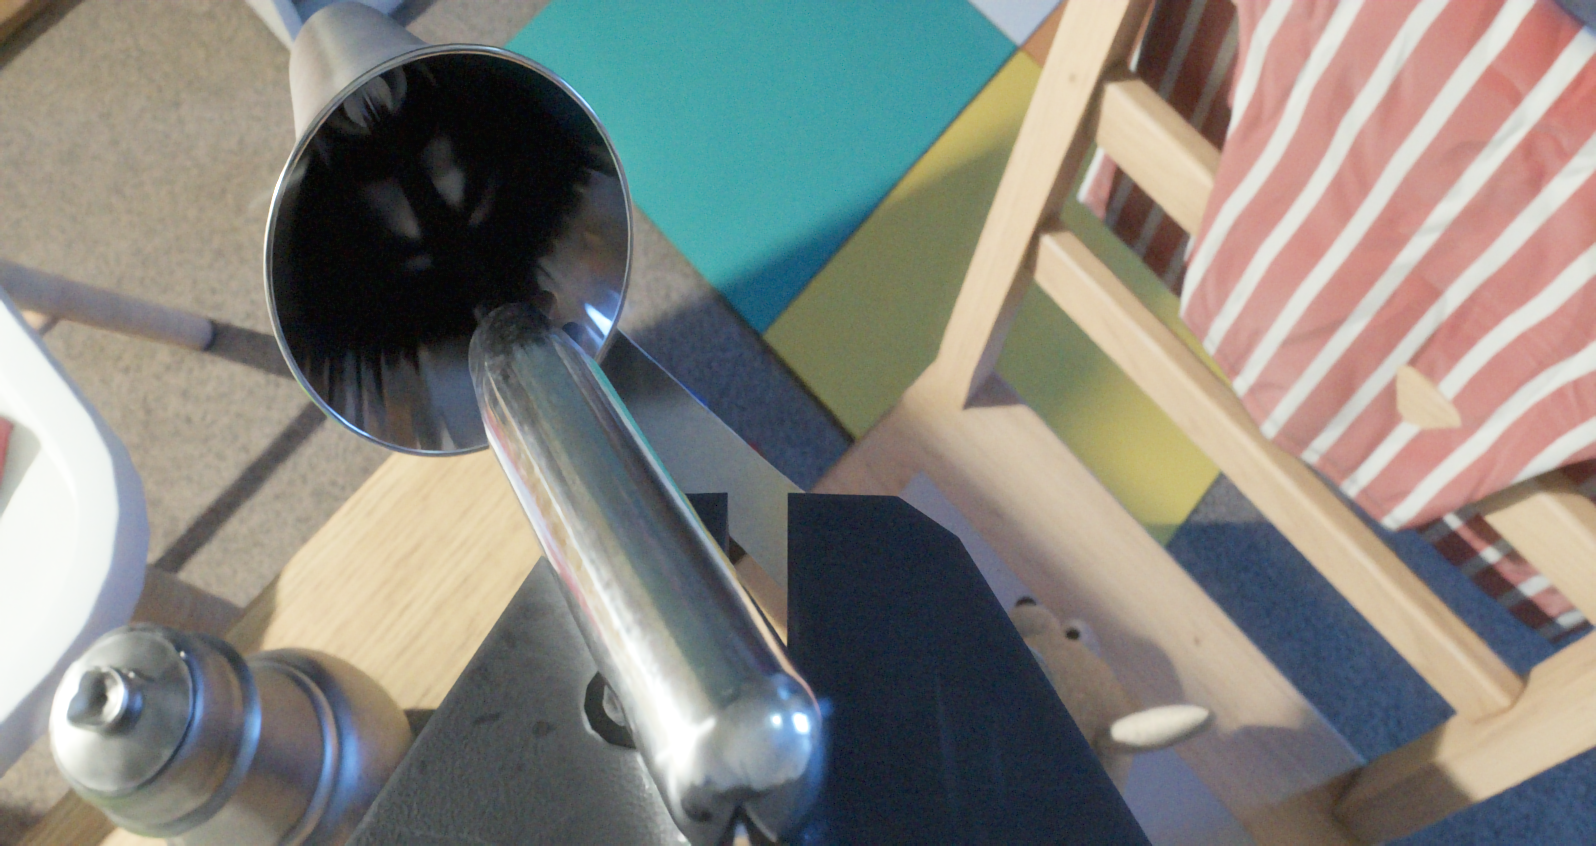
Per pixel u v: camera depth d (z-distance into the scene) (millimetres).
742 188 1379
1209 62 589
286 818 361
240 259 1350
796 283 1343
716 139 1399
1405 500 576
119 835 447
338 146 179
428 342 154
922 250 1357
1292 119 515
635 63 1430
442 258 135
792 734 78
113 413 1292
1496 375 502
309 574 478
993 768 86
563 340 112
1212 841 730
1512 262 476
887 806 83
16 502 474
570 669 92
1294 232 534
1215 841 730
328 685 388
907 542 103
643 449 99
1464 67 443
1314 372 563
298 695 373
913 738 88
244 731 327
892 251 1356
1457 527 649
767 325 1327
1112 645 767
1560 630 645
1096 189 720
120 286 1338
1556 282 464
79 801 450
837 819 82
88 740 300
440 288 160
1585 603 531
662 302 1339
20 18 1434
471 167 167
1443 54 446
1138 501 1269
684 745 77
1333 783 742
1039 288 1344
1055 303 1339
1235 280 574
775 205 1373
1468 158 465
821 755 79
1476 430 519
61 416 466
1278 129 522
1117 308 651
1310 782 742
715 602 84
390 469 492
